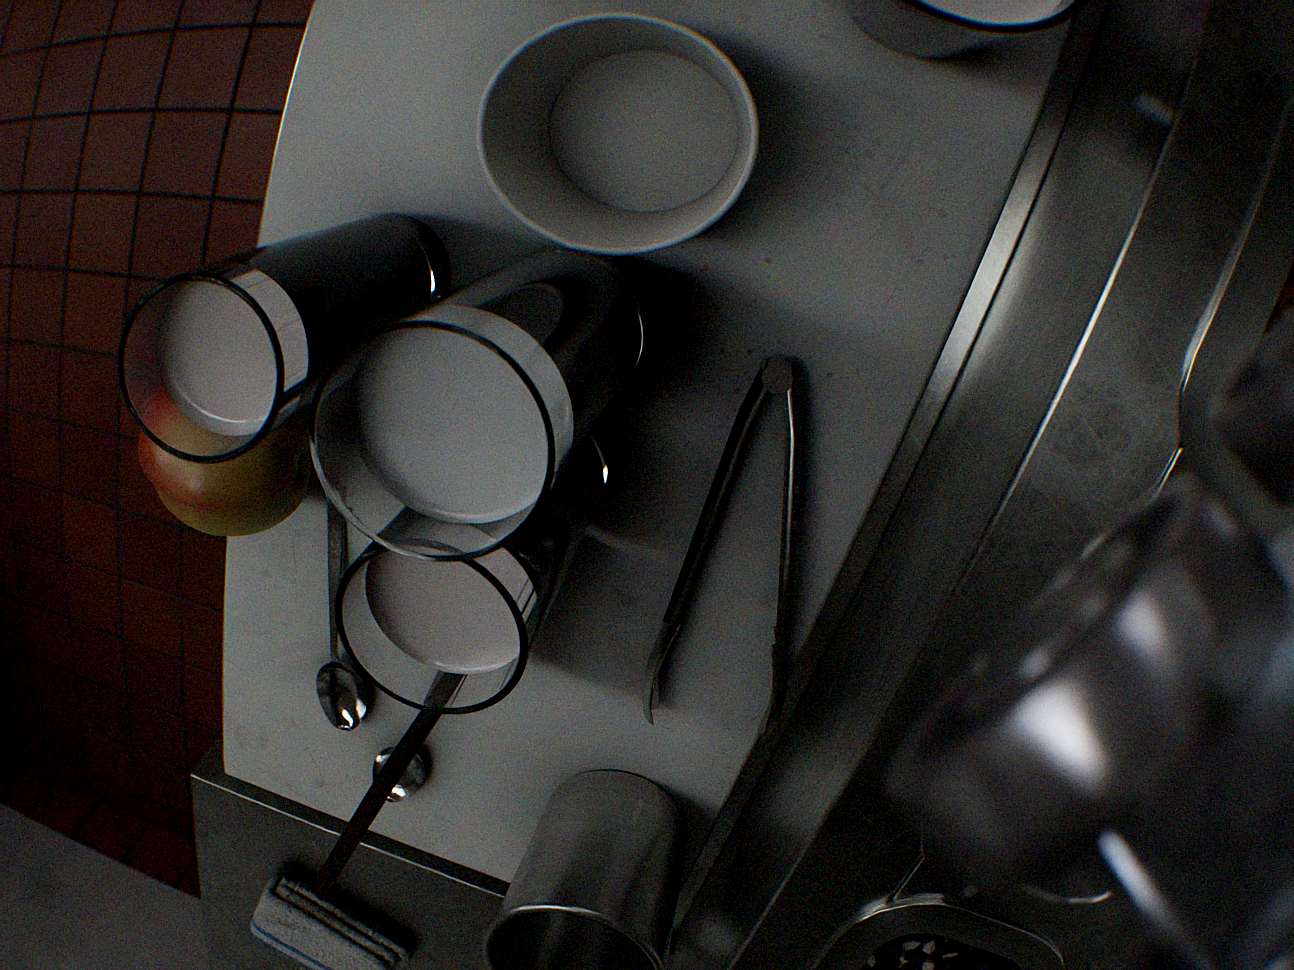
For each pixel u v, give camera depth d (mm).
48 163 1073
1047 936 347
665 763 471
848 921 364
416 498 260
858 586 400
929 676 286
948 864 330
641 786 474
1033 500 239
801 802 374
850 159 269
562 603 424
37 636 1814
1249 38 118
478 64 267
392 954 607
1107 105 200
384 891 587
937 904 344
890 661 312
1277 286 169
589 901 409
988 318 304
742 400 344
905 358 316
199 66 957
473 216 312
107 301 1260
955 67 232
